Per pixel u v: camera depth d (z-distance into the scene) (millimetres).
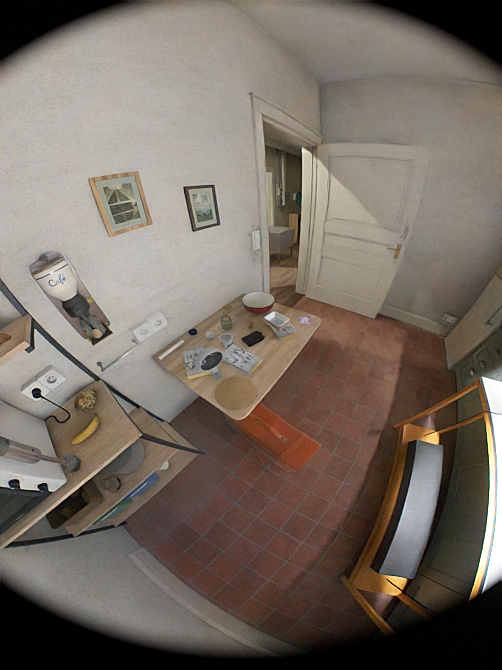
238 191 874
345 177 1275
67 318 500
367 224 1473
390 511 530
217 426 1240
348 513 650
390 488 650
